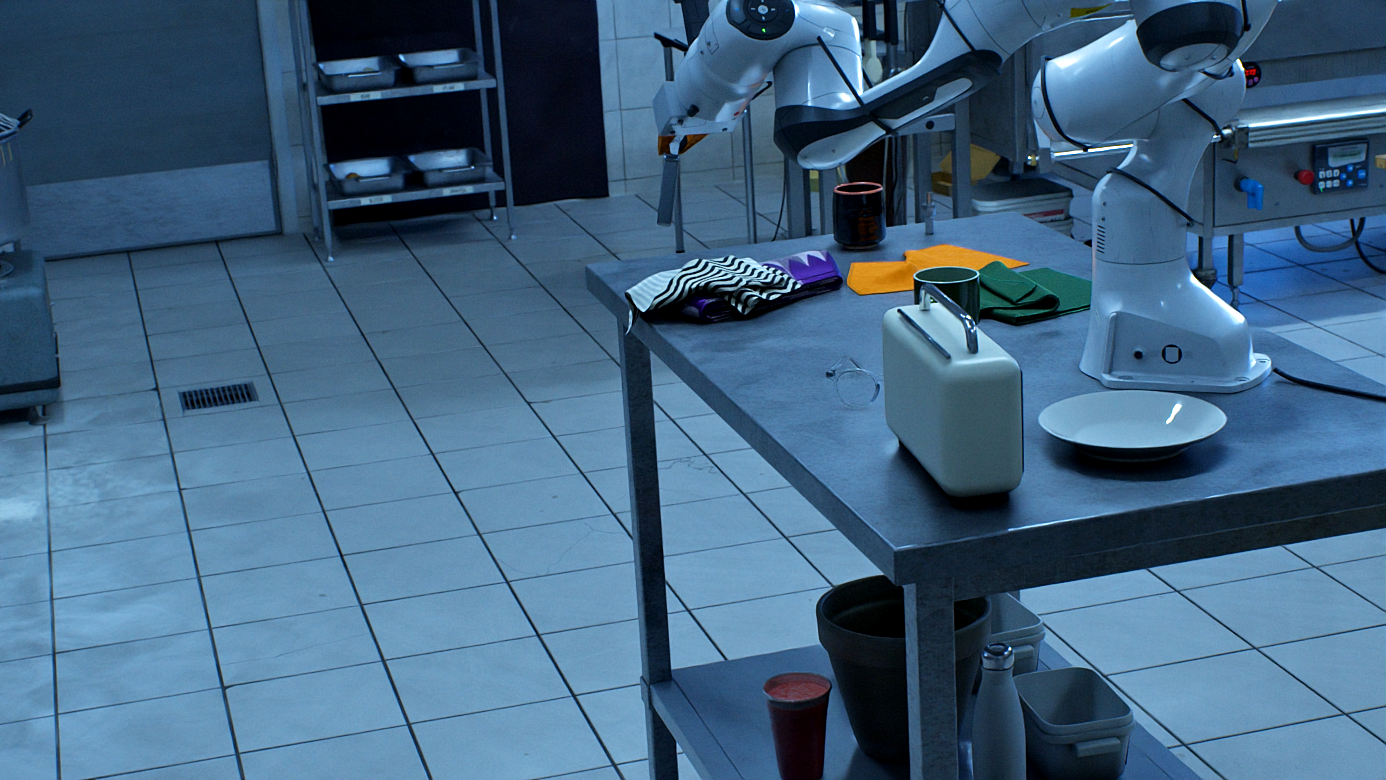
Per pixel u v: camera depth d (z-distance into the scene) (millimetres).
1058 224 6244
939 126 6006
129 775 3870
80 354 6534
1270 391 2606
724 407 2733
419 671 4220
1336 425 2476
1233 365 2630
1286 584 4377
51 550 4967
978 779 2987
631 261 3398
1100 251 2664
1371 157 6191
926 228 3454
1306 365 2695
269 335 6615
